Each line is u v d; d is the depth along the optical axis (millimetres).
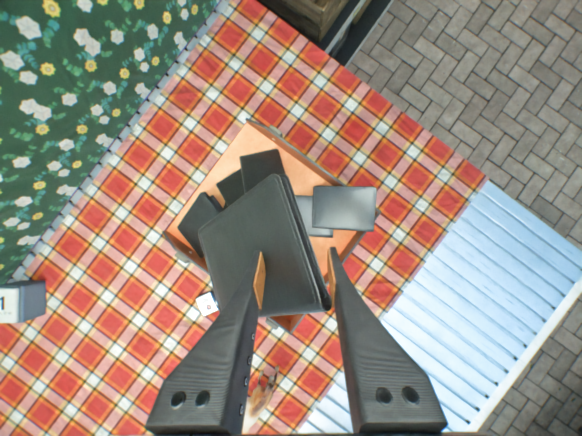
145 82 627
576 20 1555
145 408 661
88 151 616
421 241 664
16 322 598
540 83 1555
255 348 662
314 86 663
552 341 1553
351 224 418
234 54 662
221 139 662
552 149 1554
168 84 662
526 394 1554
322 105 663
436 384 665
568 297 670
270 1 891
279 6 885
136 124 661
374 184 664
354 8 928
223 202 467
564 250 667
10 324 659
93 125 583
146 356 661
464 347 665
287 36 663
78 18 433
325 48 927
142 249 661
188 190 662
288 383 662
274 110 663
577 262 667
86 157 622
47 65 438
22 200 554
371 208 404
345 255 427
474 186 665
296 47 663
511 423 1556
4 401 659
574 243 1555
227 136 662
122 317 661
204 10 639
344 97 664
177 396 73
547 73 1555
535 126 1554
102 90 548
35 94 450
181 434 74
